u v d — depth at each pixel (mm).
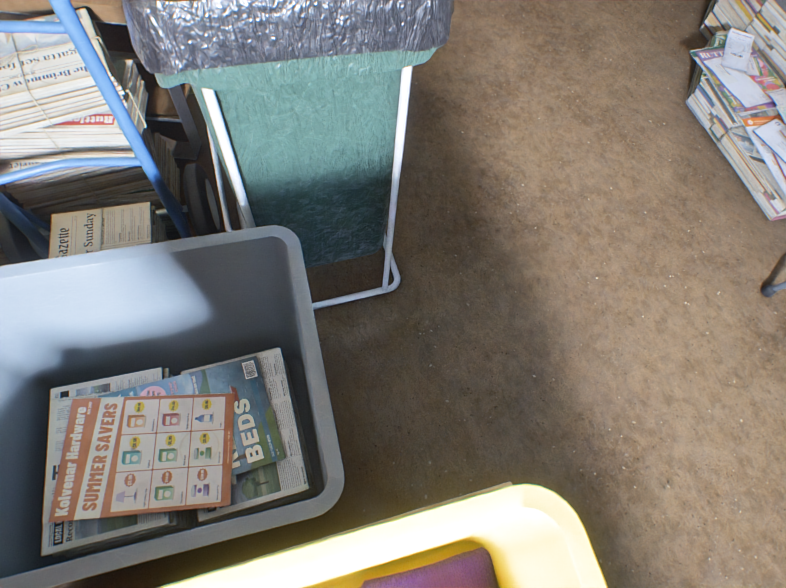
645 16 1911
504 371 1209
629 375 1233
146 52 565
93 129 969
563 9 1884
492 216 1415
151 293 830
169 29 535
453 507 348
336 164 854
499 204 1436
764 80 1625
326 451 646
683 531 1080
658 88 1728
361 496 1054
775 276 1410
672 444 1164
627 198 1490
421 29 619
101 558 571
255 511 1003
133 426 895
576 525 350
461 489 1078
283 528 1014
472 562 492
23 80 896
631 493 1106
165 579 957
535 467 1113
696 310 1335
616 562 1040
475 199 1437
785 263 1434
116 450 870
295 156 807
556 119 1614
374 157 867
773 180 1488
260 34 566
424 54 664
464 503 350
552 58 1749
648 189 1514
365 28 596
